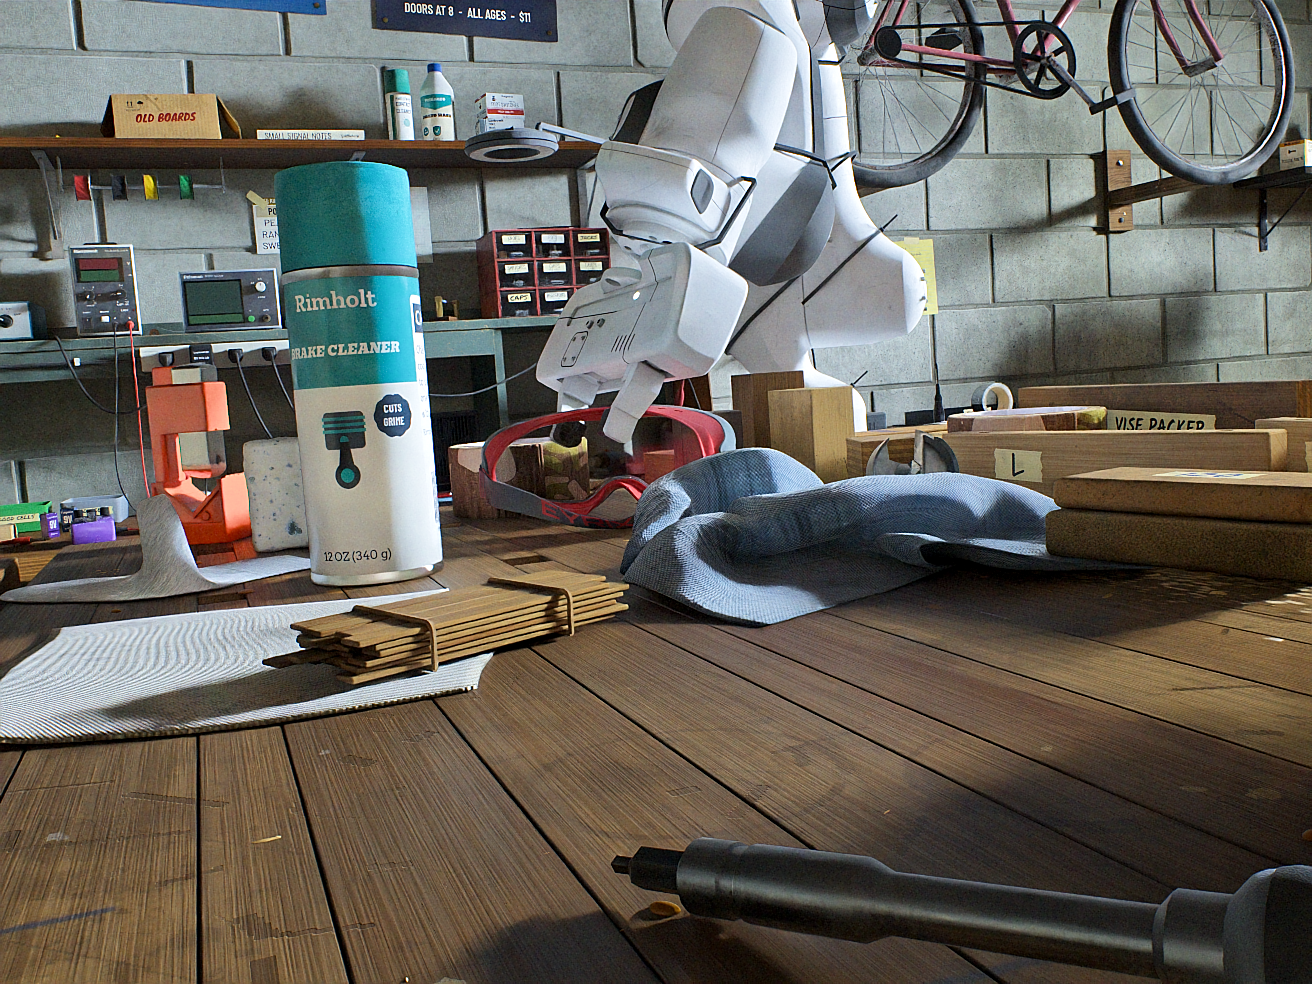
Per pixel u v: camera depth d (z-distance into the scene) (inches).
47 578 26.37
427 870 8.68
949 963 6.82
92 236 95.57
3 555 74.32
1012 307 128.91
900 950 7.01
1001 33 126.22
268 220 100.25
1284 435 23.05
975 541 20.94
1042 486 26.97
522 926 7.67
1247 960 5.28
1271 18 122.66
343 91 102.01
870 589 18.13
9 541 79.70
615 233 30.77
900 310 50.08
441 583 21.81
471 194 106.57
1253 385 27.86
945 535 21.13
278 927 7.91
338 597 21.06
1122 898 7.47
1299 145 133.21
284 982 7.15
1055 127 129.53
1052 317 131.17
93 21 94.67
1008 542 20.66
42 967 7.57
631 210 29.94
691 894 7.41
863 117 120.76
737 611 16.98
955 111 124.71
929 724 11.32
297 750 11.92
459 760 11.23
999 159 127.18
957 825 8.83
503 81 107.03
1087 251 132.16
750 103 30.47
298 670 15.36
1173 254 136.66
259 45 99.30
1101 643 13.96
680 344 26.84
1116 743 10.40
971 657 13.73
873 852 8.45
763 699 12.59
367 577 22.05
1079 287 132.06
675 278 27.31
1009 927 6.18
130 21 95.64
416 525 22.47
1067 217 130.84
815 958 6.99
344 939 7.67
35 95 93.51
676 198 28.46
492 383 99.86
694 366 27.23
